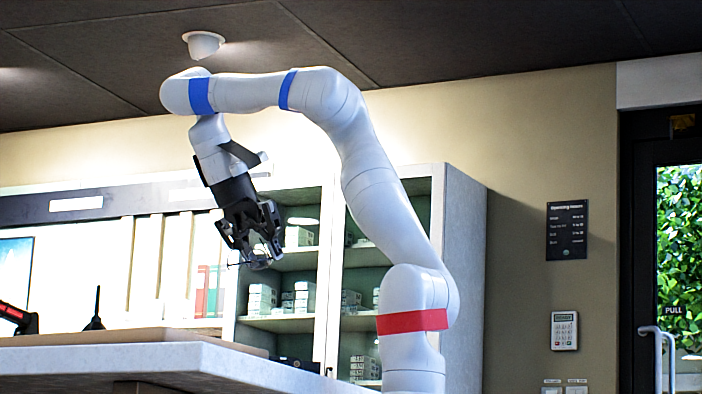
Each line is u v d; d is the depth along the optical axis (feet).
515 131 20.106
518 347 19.320
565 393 18.870
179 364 6.456
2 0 18.665
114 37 19.769
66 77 21.501
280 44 19.709
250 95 8.285
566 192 19.541
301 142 21.675
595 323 18.913
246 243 8.894
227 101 8.416
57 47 20.267
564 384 18.906
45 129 24.045
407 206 7.547
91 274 22.787
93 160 23.418
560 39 19.009
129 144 23.159
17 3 18.740
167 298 22.014
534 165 19.851
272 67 20.622
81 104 22.730
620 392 18.693
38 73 21.389
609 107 19.553
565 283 19.235
